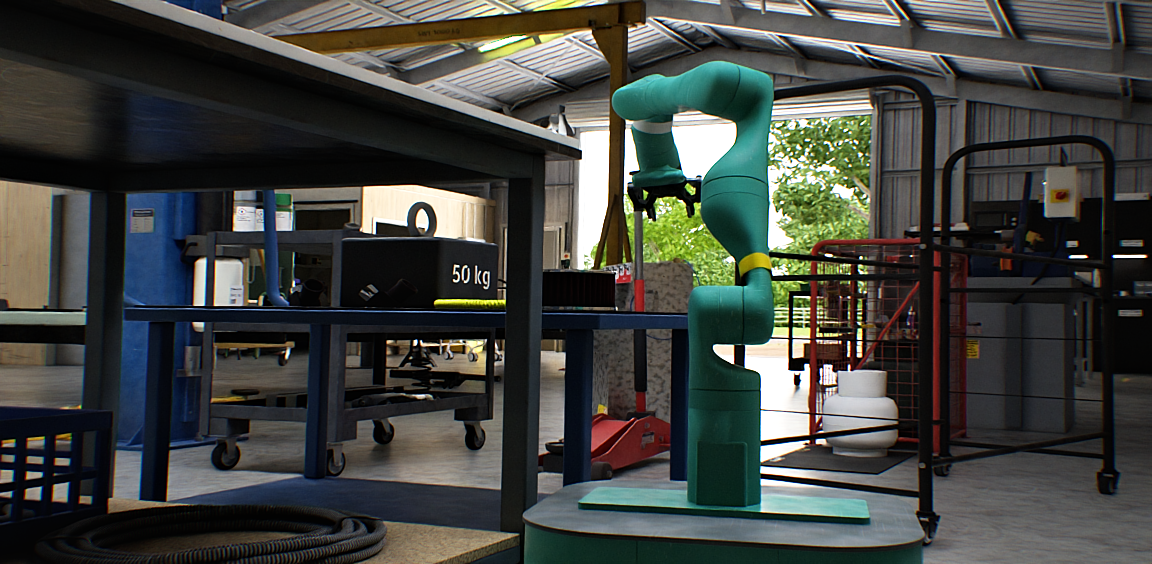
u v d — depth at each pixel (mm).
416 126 1466
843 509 1532
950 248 2863
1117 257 13591
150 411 2212
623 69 9317
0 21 951
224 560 1422
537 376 1758
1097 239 13479
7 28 956
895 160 14907
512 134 1601
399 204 14973
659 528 1413
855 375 4448
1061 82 13742
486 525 2069
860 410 4401
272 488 2480
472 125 1506
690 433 1569
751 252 1595
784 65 15333
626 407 4452
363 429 5193
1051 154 14202
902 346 4731
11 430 1566
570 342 1875
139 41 1070
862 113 14901
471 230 16559
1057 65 11419
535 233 1750
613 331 4682
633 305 4470
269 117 1248
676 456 2282
